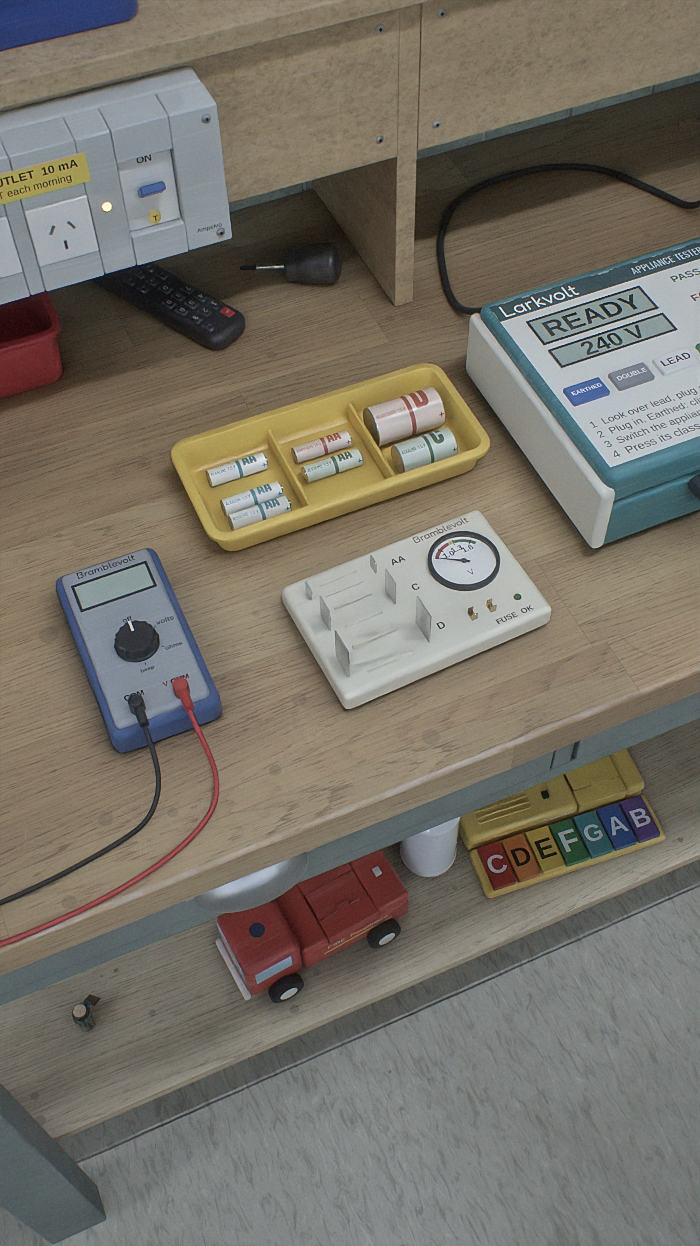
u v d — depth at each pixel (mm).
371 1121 1561
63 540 961
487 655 891
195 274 1144
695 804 1547
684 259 1008
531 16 936
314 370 1067
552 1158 1532
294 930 1382
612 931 1701
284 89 898
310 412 1006
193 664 853
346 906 1394
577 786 1523
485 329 982
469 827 1493
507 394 975
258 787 832
